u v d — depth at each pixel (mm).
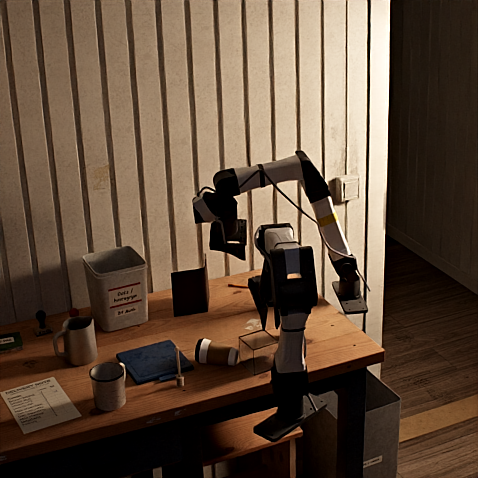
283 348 2022
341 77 2793
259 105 2713
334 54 2755
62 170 2535
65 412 2196
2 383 2326
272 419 2127
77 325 2440
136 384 2307
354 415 2510
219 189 2477
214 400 2247
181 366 2357
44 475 2154
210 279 2857
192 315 2638
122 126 2562
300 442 3260
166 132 2631
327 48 2738
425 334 4208
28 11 2341
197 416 2292
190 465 2339
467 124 4380
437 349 4079
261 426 2103
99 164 2574
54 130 2485
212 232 2597
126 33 2471
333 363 2367
